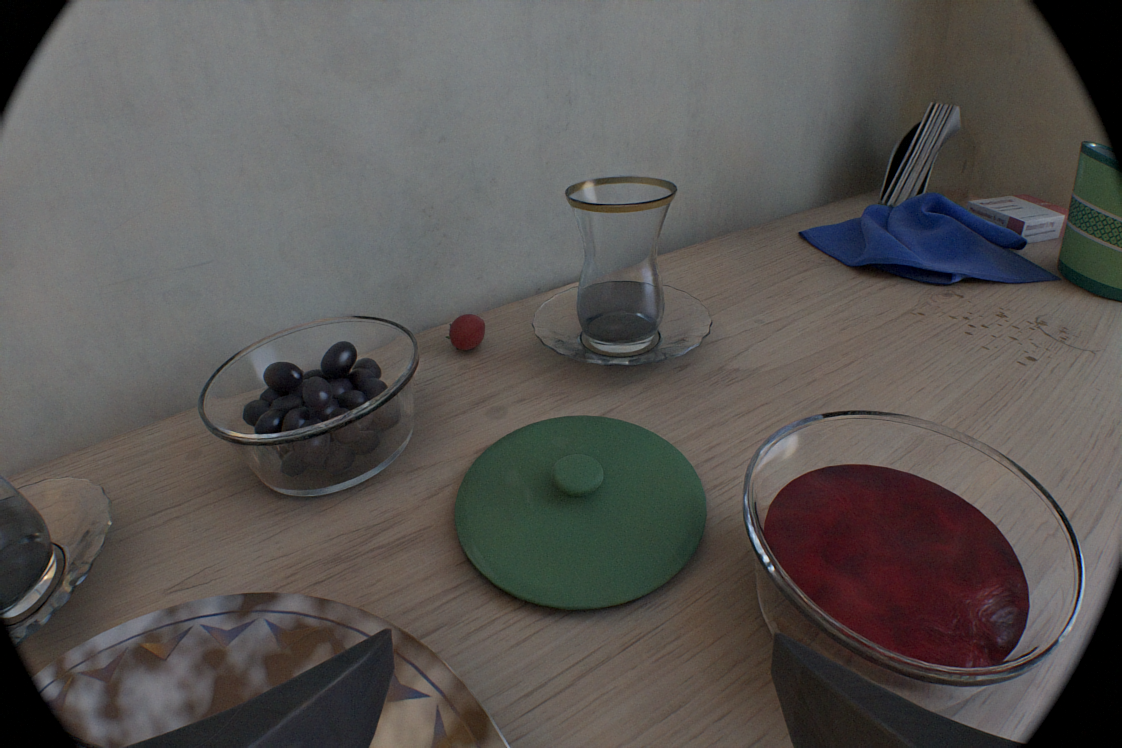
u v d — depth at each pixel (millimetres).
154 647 157
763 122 484
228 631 163
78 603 190
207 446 275
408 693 145
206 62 253
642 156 429
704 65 421
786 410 268
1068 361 283
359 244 341
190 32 243
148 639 159
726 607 179
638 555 192
